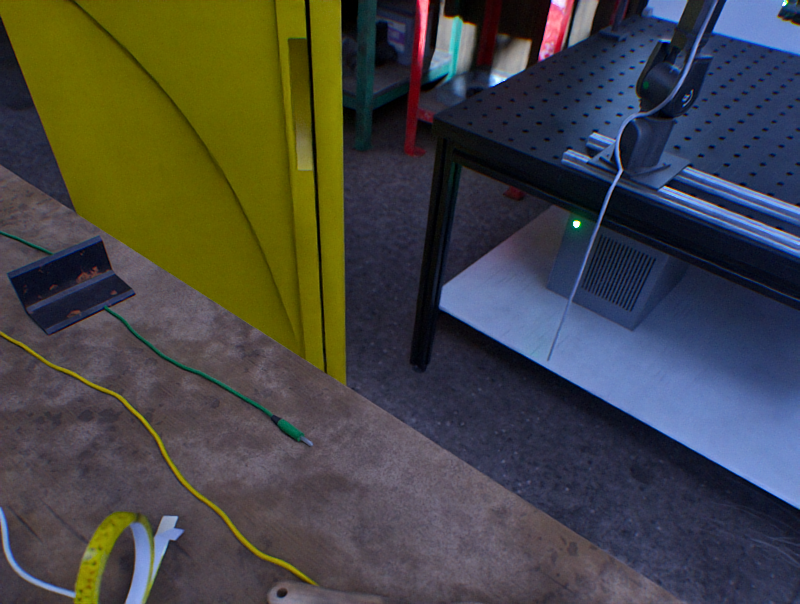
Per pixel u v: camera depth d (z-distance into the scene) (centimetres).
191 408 57.0
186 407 57.1
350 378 179.5
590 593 46.3
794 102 135.3
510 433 167.7
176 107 114.1
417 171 257.5
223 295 147.8
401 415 170.9
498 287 170.4
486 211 239.1
